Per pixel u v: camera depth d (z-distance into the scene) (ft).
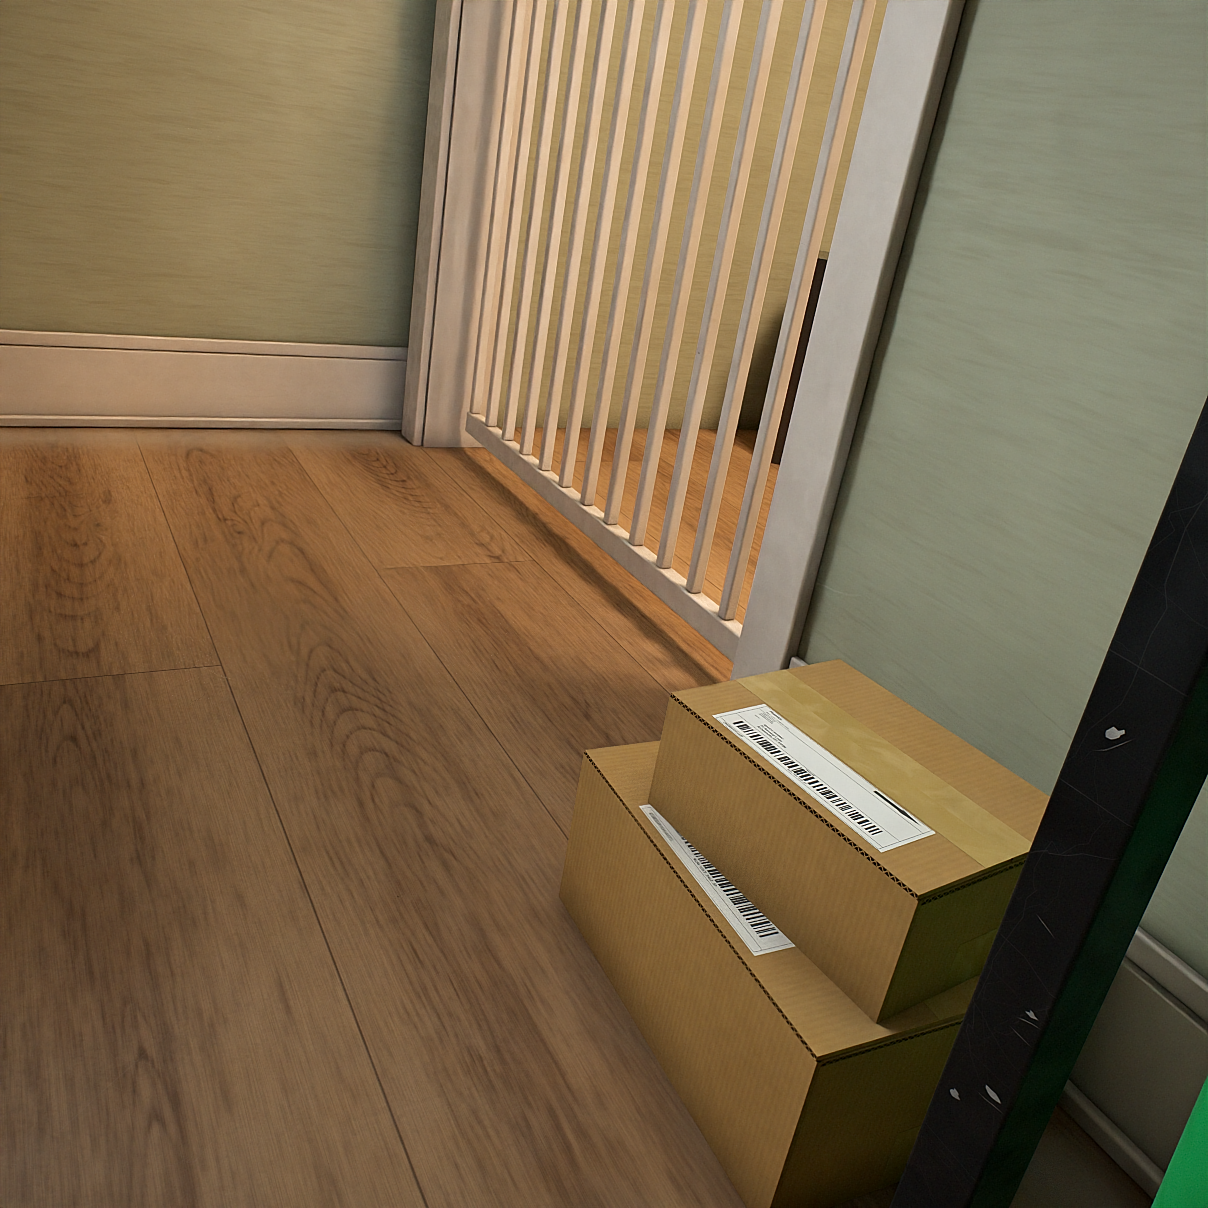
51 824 2.797
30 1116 2.049
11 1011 2.257
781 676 2.523
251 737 3.288
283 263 5.732
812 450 3.102
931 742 2.347
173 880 2.680
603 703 3.805
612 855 2.549
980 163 2.579
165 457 5.352
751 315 3.747
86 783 2.970
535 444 6.516
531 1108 2.237
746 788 2.196
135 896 2.611
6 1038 2.196
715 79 3.825
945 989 2.073
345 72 5.470
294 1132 2.103
